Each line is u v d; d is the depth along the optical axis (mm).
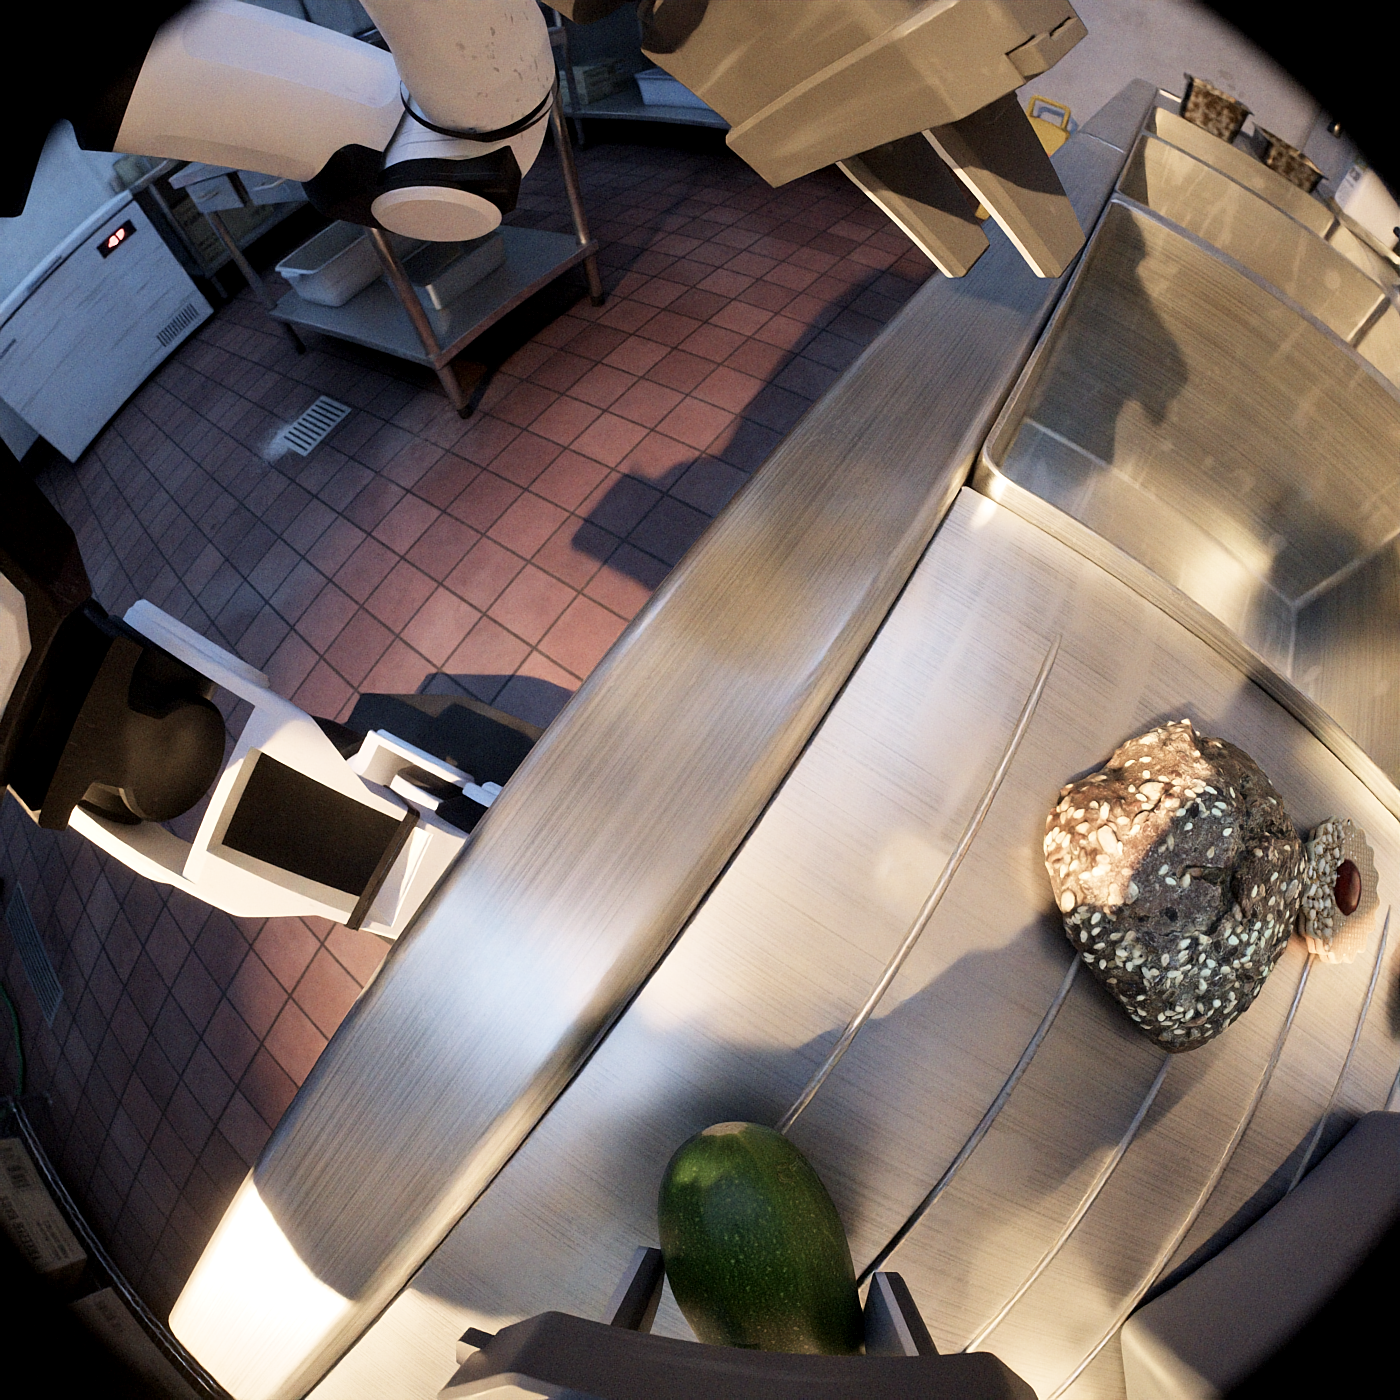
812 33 72
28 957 1005
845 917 176
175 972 1003
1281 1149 122
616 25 1814
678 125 2259
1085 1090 148
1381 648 326
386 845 448
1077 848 157
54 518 173
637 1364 64
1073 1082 150
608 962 163
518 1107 150
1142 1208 128
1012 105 85
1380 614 337
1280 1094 132
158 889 1073
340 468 1453
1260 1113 131
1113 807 157
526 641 1212
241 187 860
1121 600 205
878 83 77
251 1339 108
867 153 119
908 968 169
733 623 196
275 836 375
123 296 1508
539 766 184
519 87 164
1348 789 168
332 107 155
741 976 172
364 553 1333
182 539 1449
